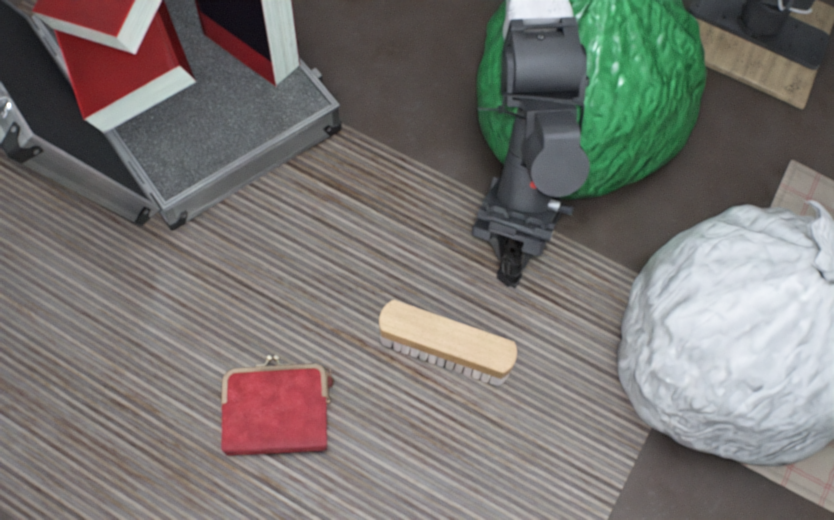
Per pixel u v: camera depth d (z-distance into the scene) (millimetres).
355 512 1025
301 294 1132
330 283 1139
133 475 1033
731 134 1252
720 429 976
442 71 1278
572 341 1117
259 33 1109
